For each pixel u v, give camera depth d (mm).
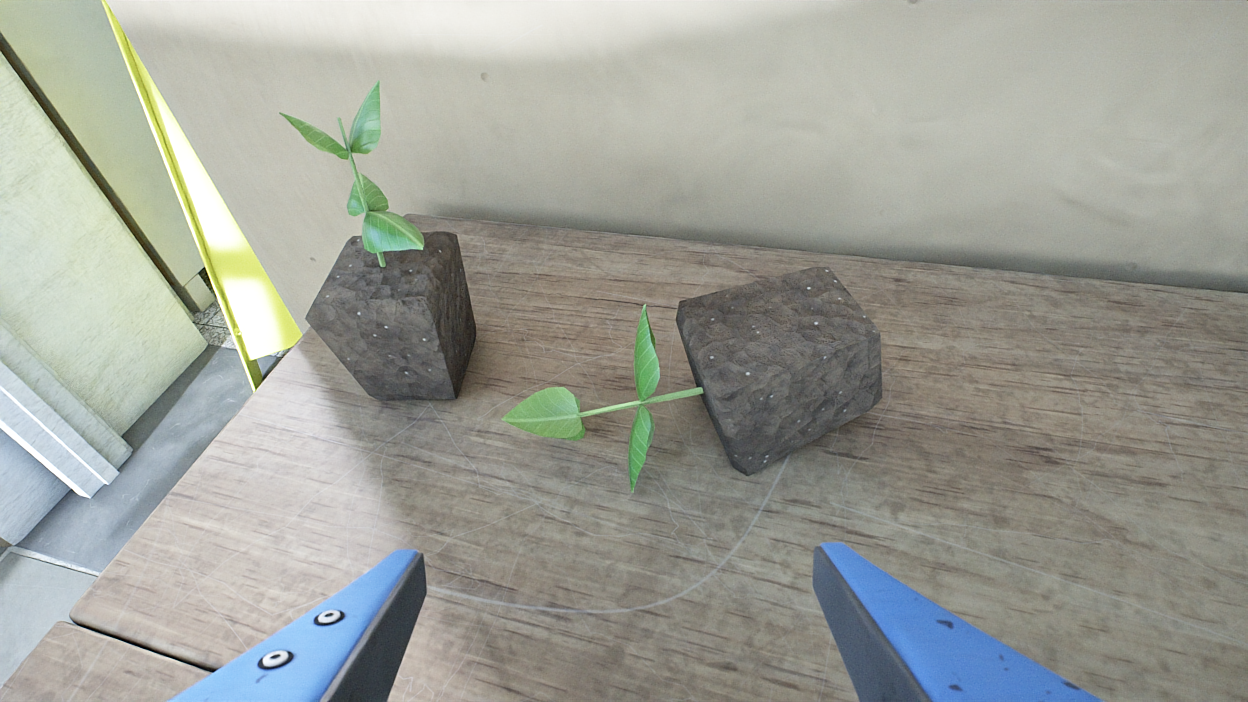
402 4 259
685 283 260
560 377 234
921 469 193
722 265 265
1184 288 230
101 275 1342
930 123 232
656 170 277
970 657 82
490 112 281
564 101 267
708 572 179
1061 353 217
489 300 266
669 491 198
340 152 181
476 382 236
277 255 391
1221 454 186
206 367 1547
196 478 221
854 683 97
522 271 276
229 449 228
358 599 100
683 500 195
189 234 1623
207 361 1561
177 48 306
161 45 308
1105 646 156
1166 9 191
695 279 261
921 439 200
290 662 84
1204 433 191
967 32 209
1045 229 245
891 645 86
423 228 306
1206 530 172
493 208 317
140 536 207
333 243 368
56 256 1259
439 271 208
